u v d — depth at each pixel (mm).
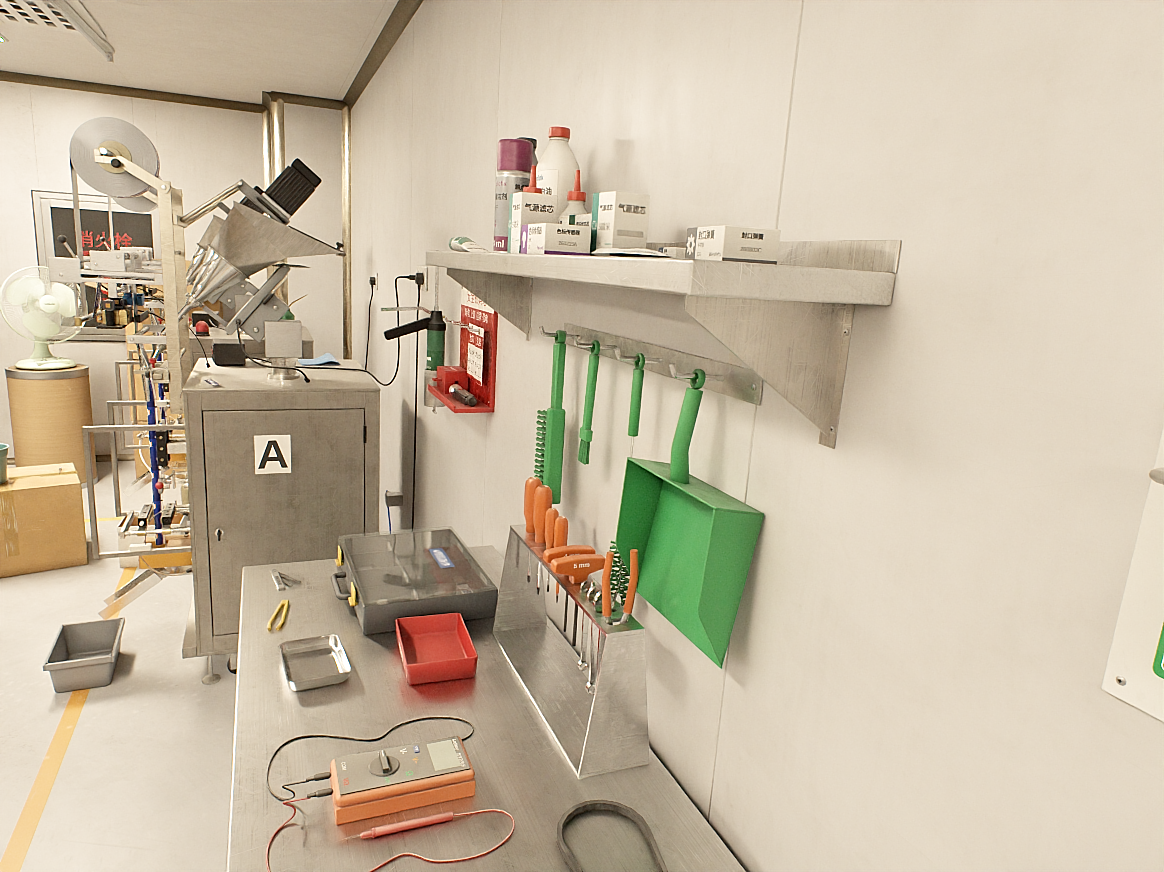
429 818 931
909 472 688
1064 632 558
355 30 3170
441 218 2431
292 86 4347
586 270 809
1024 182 577
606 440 1299
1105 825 534
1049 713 570
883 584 721
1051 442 563
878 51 708
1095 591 536
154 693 2525
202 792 2084
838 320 754
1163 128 488
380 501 3934
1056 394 558
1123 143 510
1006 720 604
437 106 2440
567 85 1418
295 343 2605
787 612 856
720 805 997
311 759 1039
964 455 633
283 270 2534
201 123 4891
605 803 976
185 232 4995
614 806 975
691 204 1023
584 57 1341
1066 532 554
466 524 2236
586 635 1141
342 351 5048
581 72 1355
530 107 1612
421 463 2861
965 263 627
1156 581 493
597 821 957
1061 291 553
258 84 4351
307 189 2509
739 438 934
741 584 897
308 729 1104
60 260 2185
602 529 1325
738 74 915
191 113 4858
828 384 768
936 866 672
